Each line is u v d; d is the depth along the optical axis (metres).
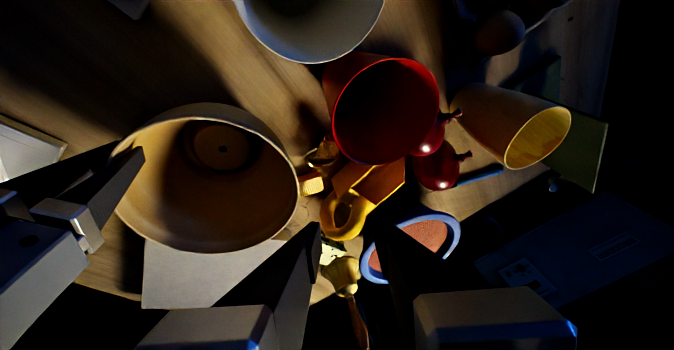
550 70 0.354
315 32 0.211
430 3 0.278
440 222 0.422
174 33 0.240
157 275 0.387
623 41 1.405
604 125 0.279
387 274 0.099
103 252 0.370
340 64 0.235
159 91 0.265
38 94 0.243
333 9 0.216
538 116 0.302
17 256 0.121
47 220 0.142
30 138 0.252
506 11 0.264
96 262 0.378
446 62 0.323
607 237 1.239
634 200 1.743
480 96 0.312
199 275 0.410
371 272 0.444
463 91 0.340
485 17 0.273
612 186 1.486
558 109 0.268
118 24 0.226
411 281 0.063
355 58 0.220
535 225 1.996
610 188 1.491
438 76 0.332
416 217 0.375
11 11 0.205
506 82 0.363
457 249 2.193
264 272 0.077
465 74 0.340
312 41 0.198
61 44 0.225
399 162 0.381
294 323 0.072
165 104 0.274
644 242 1.162
